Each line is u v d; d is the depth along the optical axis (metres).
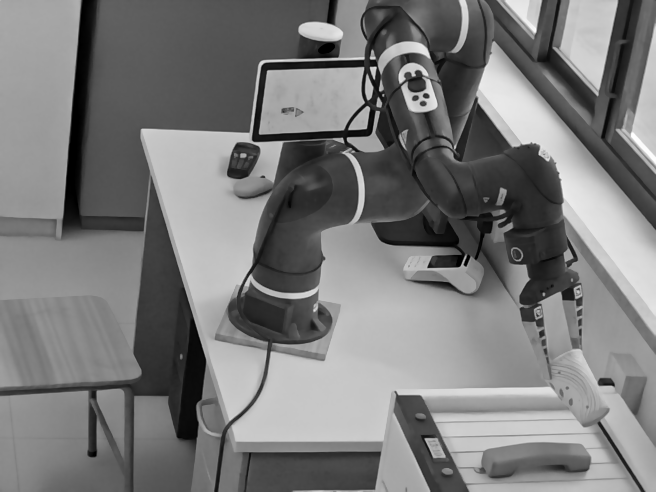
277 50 5.174
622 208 3.394
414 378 3.271
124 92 5.127
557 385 2.742
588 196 3.425
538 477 2.700
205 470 3.361
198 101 5.193
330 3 5.255
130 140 5.202
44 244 5.210
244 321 3.223
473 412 2.859
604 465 2.755
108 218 5.344
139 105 5.157
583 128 3.680
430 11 2.909
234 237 3.718
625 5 3.477
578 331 2.788
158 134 4.178
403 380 3.259
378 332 3.418
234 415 3.060
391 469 2.829
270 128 3.138
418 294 3.594
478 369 3.338
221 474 3.202
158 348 4.444
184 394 4.262
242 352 3.270
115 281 5.059
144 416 4.410
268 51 5.169
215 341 3.293
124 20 5.022
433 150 2.702
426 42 2.912
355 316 3.466
